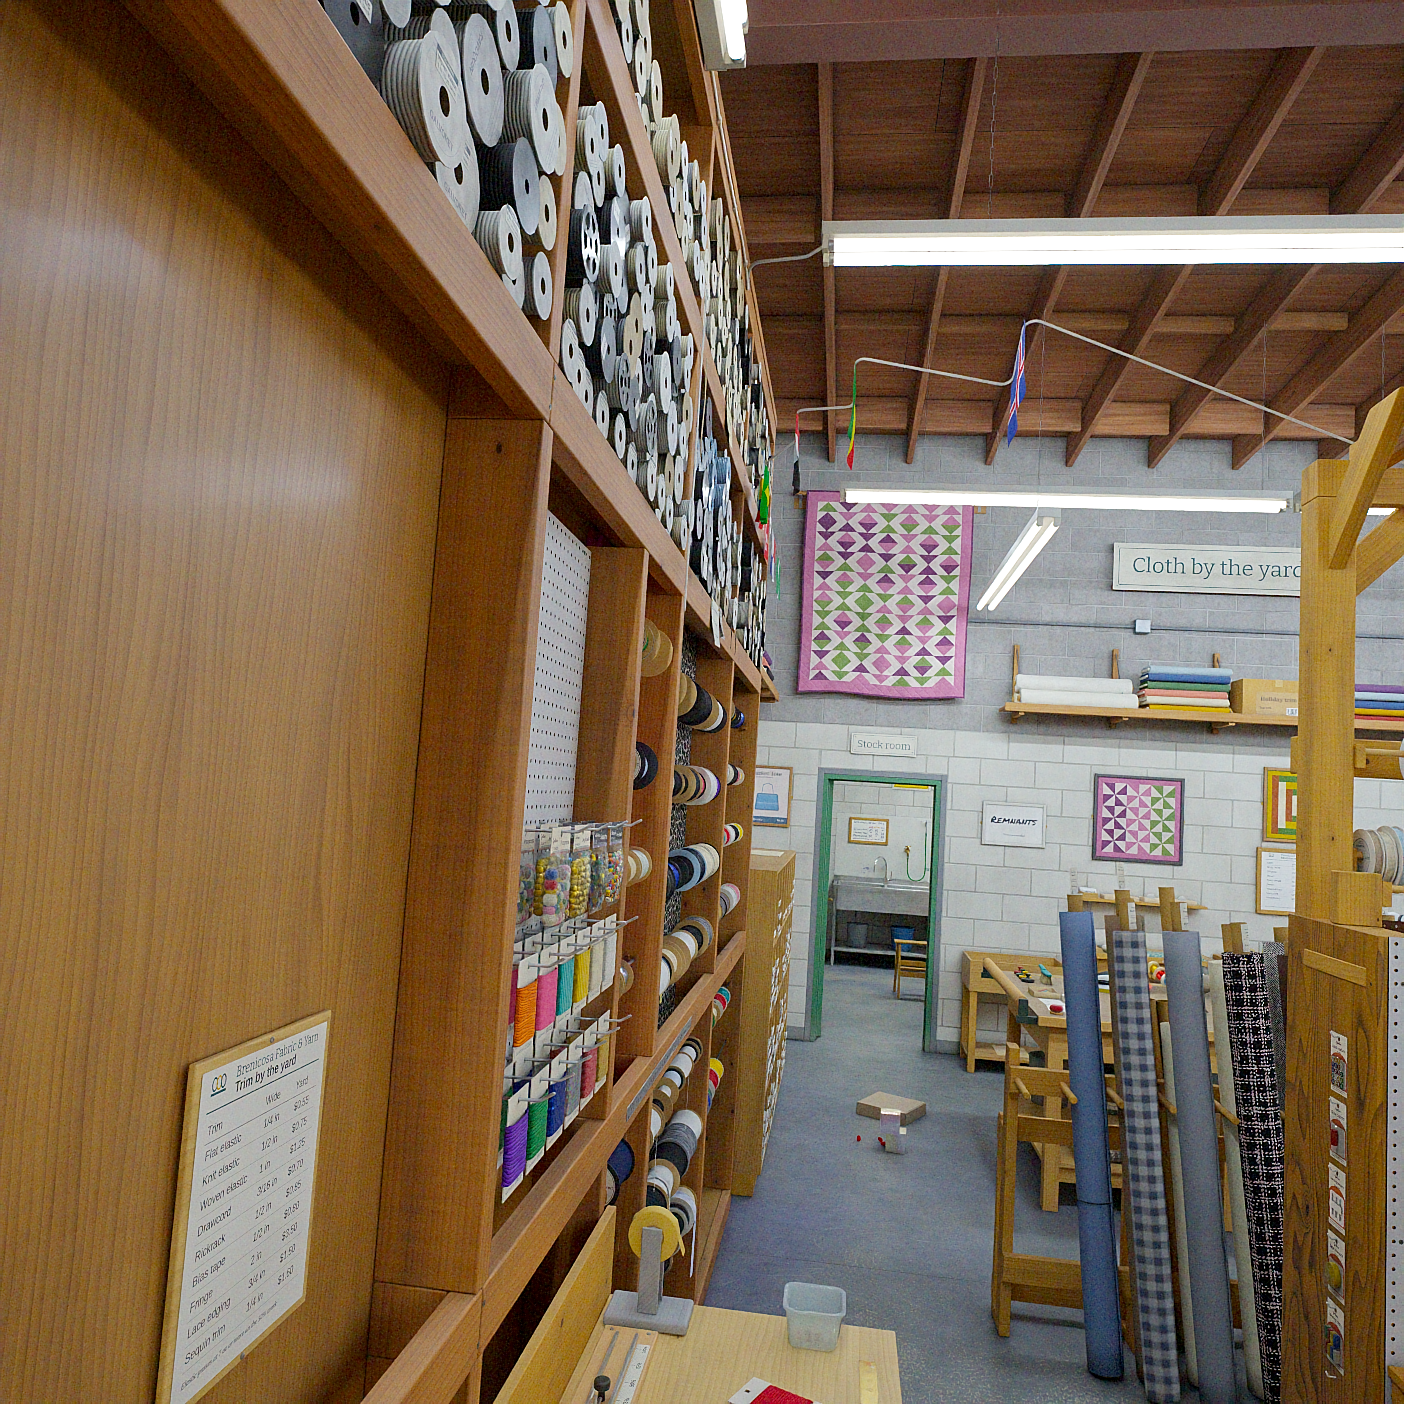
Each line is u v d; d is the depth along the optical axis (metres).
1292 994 2.394
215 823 0.907
